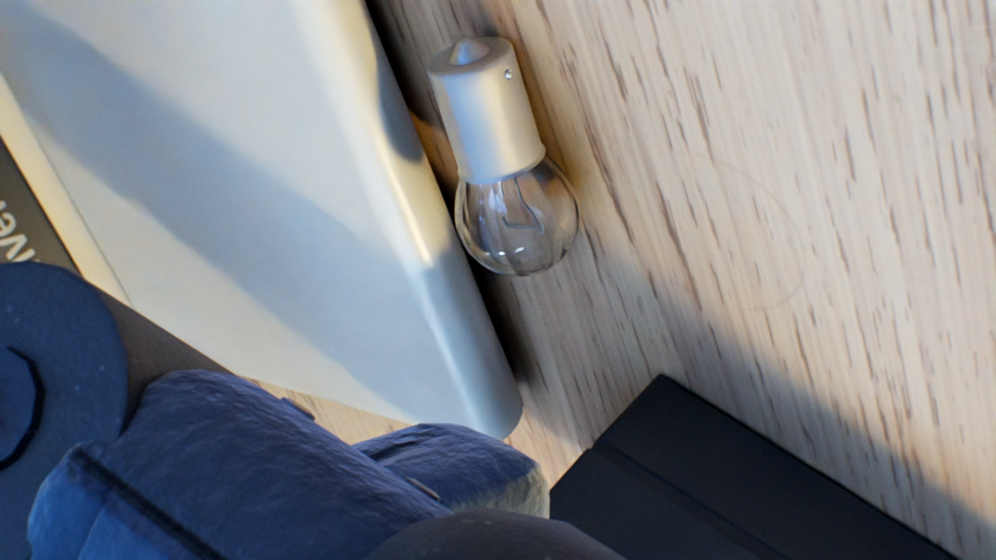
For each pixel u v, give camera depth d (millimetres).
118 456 74
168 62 299
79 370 77
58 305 79
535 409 348
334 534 70
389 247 300
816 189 252
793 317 277
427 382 327
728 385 302
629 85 260
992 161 228
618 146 272
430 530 70
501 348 326
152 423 75
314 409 410
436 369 321
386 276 307
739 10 236
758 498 296
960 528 292
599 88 265
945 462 281
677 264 285
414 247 299
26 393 77
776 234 265
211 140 309
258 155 303
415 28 281
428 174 296
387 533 71
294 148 294
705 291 286
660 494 292
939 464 282
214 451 74
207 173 319
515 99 265
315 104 281
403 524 71
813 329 277
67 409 77
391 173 288
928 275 251
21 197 244
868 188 246
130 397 76
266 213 317
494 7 266
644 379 316
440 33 278
